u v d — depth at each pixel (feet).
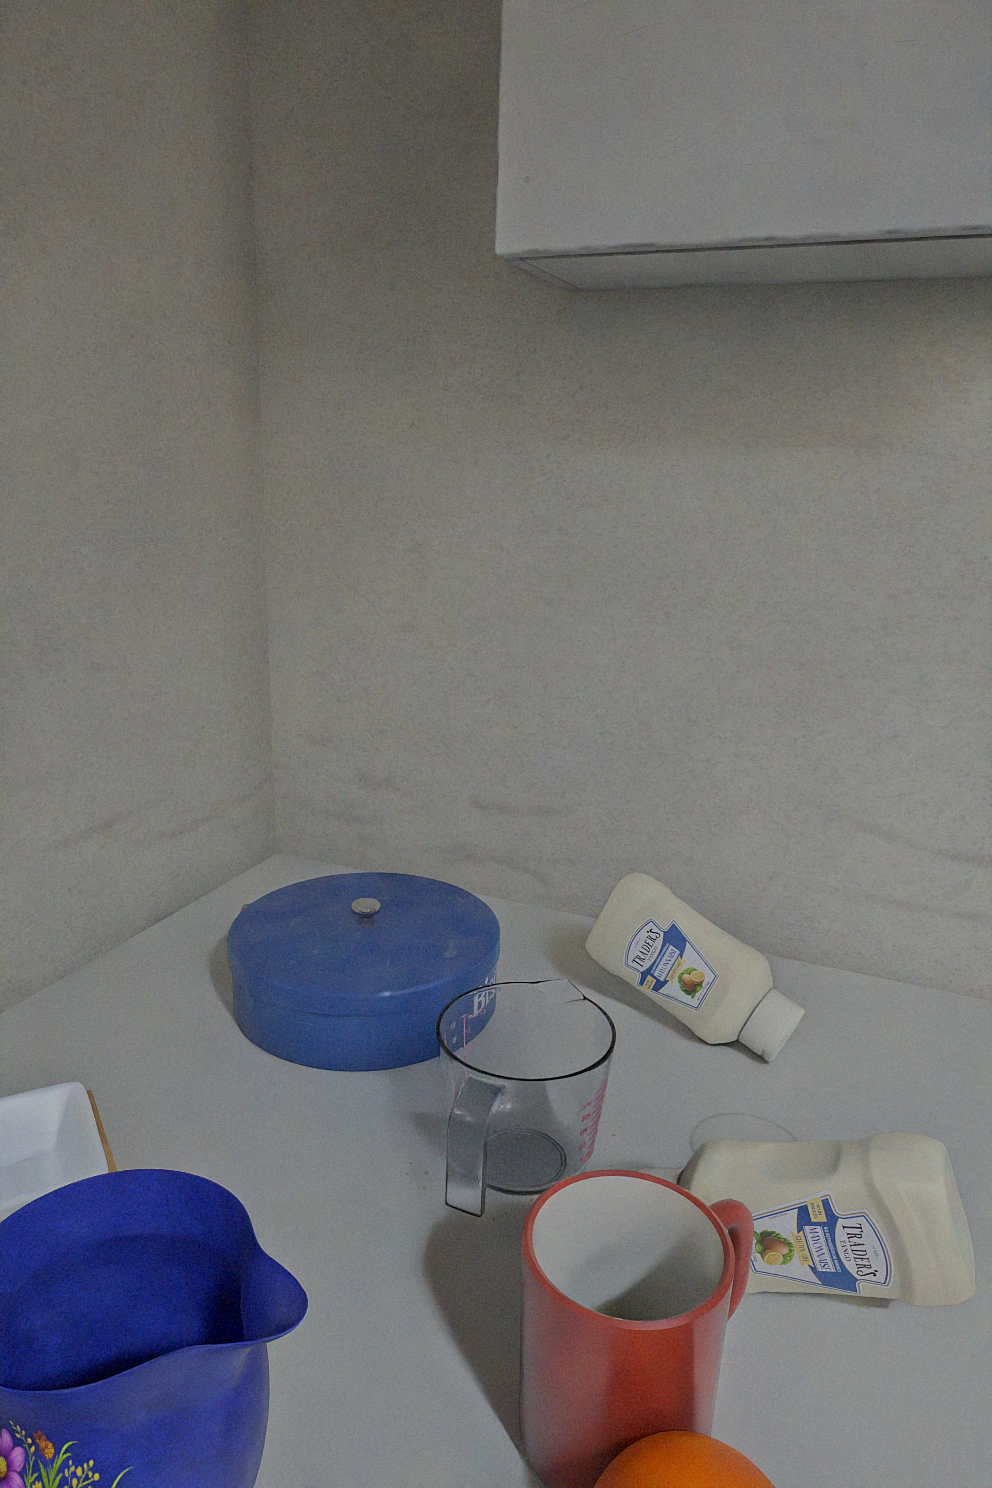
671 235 1.944
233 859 3.140
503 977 2.488
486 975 2.210
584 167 1.976
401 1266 1.597
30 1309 1.198
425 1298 1.538
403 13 2.526
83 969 2.468
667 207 1.934
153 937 2.638
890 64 1.738
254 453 2.966
